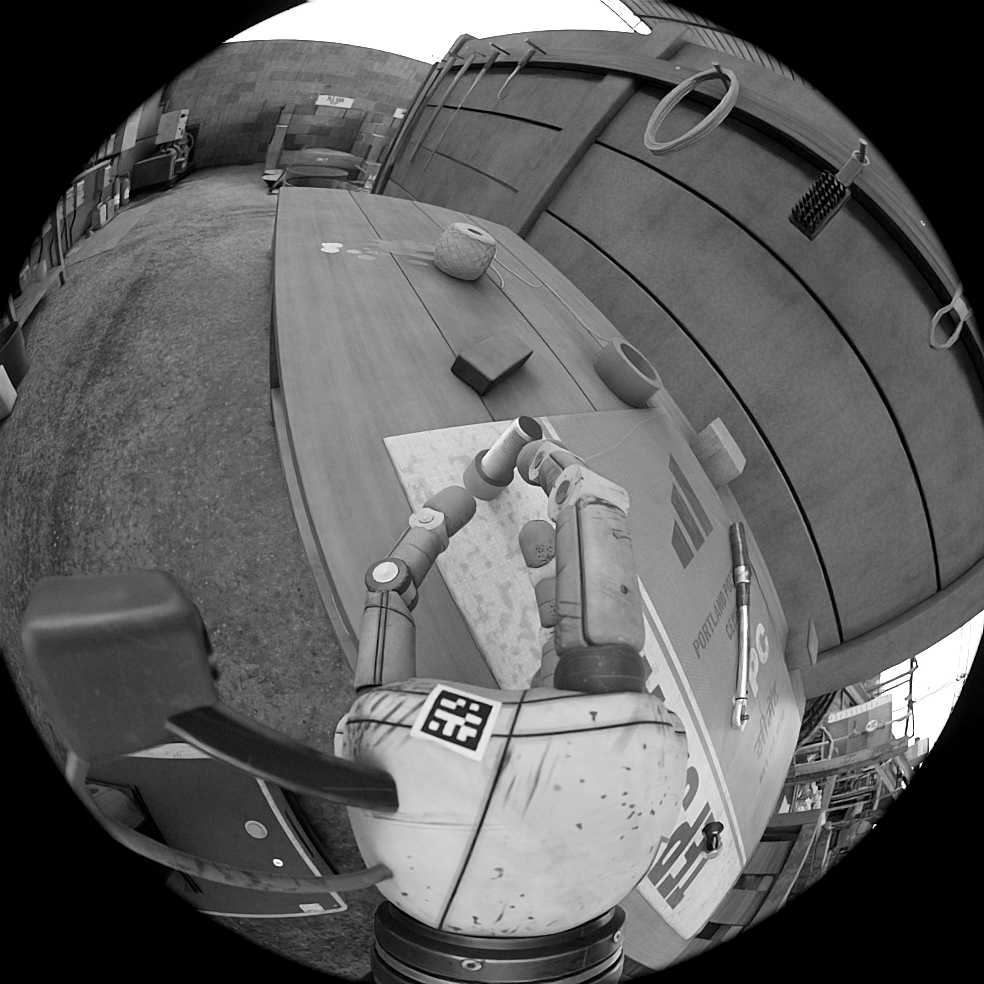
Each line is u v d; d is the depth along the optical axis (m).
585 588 0.063
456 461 0.233
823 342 0.344
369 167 2.565
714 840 0.120
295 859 0.239
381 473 0.201
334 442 0.195
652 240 0.564
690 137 0.286
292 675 0.660
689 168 0.394
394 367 0.253
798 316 0.371
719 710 0.230
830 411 0.371
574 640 0.057
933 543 0.166
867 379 0.281
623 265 0.649
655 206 0.515
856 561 0.347
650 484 0.351
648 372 0.451
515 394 0.312
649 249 0.580
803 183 0.204
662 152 0.357
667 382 0.660
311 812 0.454
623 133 0.453
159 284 0.900
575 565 0.069
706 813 0.153
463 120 0.832
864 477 0.325
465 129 0.848
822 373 0.366
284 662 0.667
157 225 1.015
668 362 0.644
